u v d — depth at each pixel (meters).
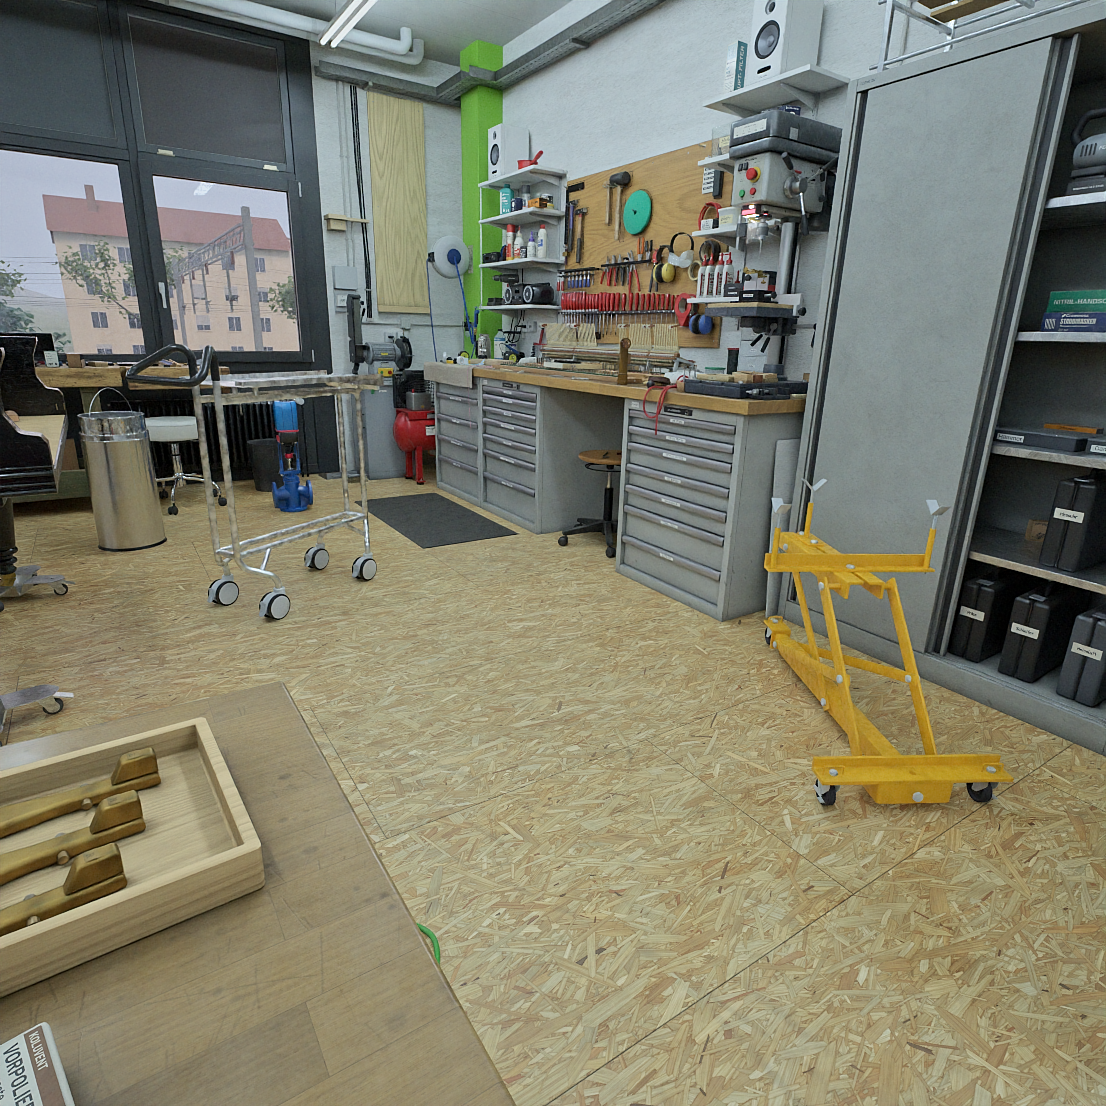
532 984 1.225
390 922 0.381
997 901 1.436
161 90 4.319
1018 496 2.477
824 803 1.699
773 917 1.381
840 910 1.403
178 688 2.185
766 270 3.255
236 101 4.547
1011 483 2.490
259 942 0.367
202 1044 0.314
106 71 4.144
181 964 0.353
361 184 5.049
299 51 4.631
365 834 0.448
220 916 0.382
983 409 2.129
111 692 2.151
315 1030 0.322
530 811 1.668
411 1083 0.300
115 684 2.199
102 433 3.302
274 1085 0.298
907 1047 1.133
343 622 2.710
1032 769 1.889
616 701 2.181
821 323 2.510
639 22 3.705
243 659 2.387
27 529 3.796
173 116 4.386
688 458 2.834
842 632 2.628
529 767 1.837
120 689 2.170
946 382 2.177
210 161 4.535
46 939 0.337
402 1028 0.324
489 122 4.917
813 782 1.807
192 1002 0.333
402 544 3.715
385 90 4.971
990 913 1.406
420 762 1.845
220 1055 0.309
